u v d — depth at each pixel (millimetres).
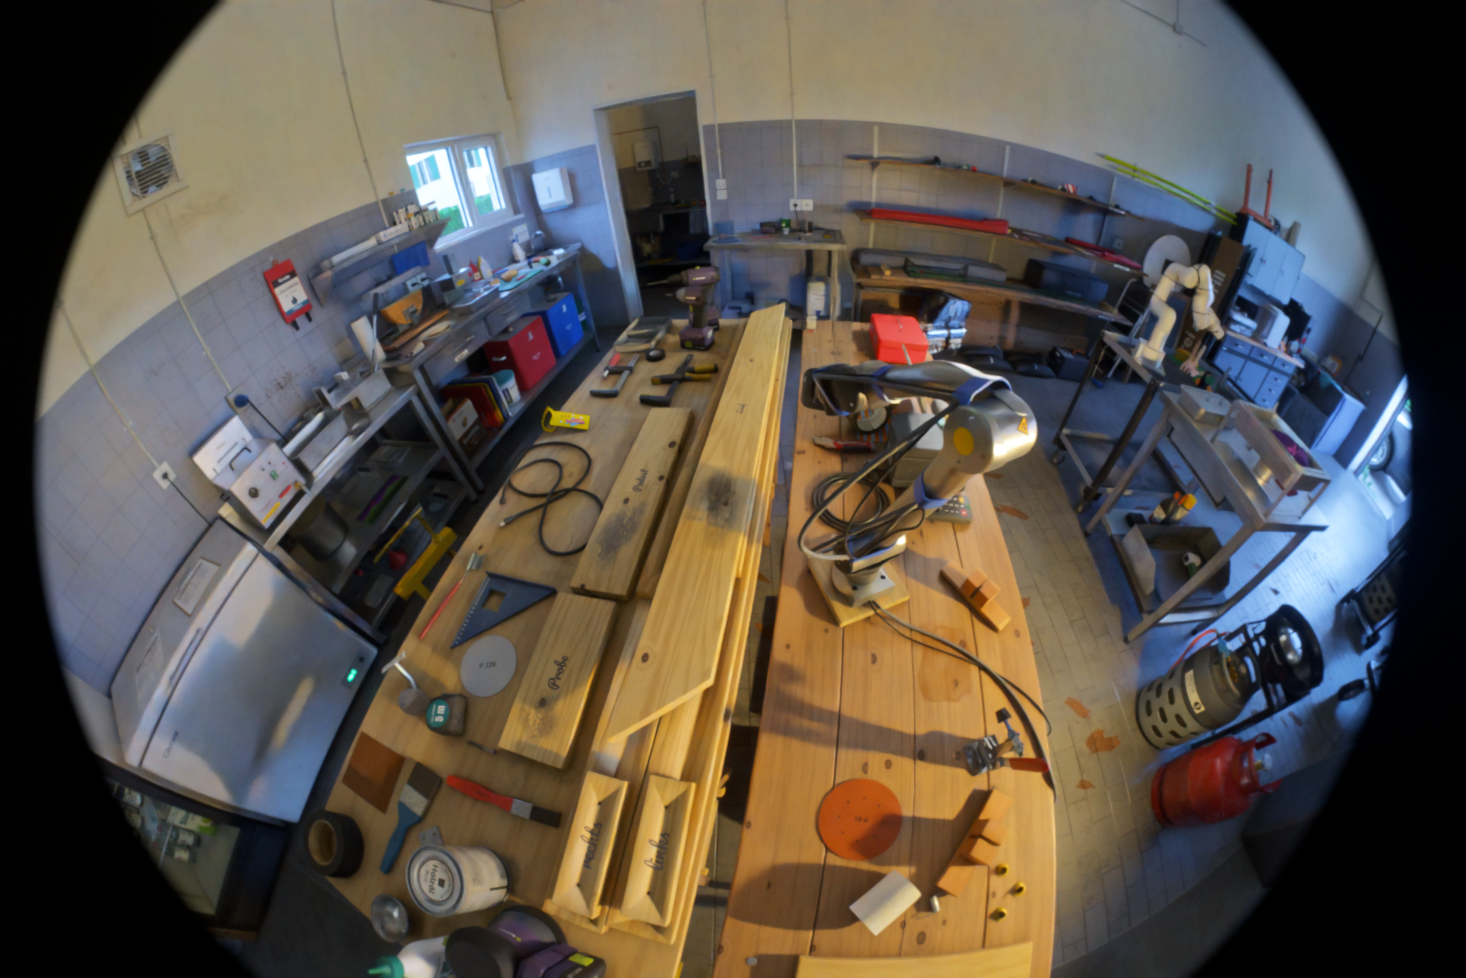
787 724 553
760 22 1756
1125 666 1053
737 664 608
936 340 2542
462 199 2299
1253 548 1178
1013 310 2765
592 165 2690
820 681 599
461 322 1814
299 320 1302
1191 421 861
